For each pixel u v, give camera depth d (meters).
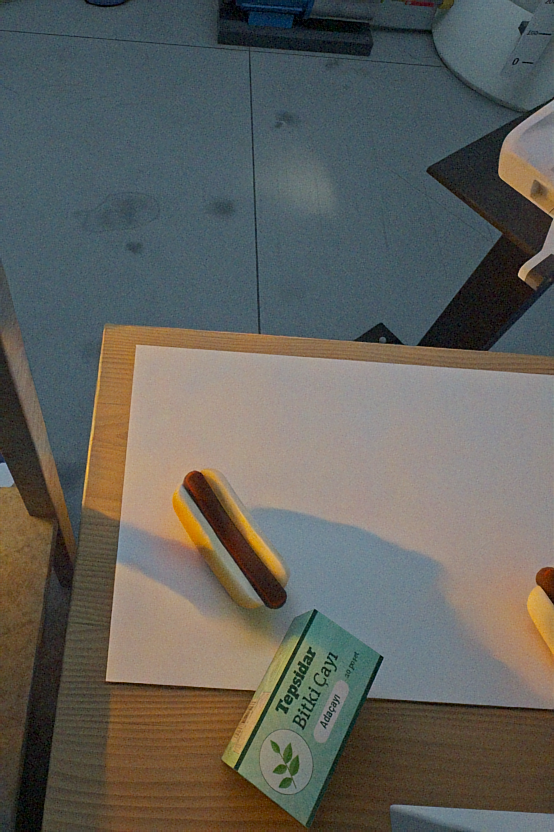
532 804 0.535
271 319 1.859
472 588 0.625
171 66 2.497
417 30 2.734
